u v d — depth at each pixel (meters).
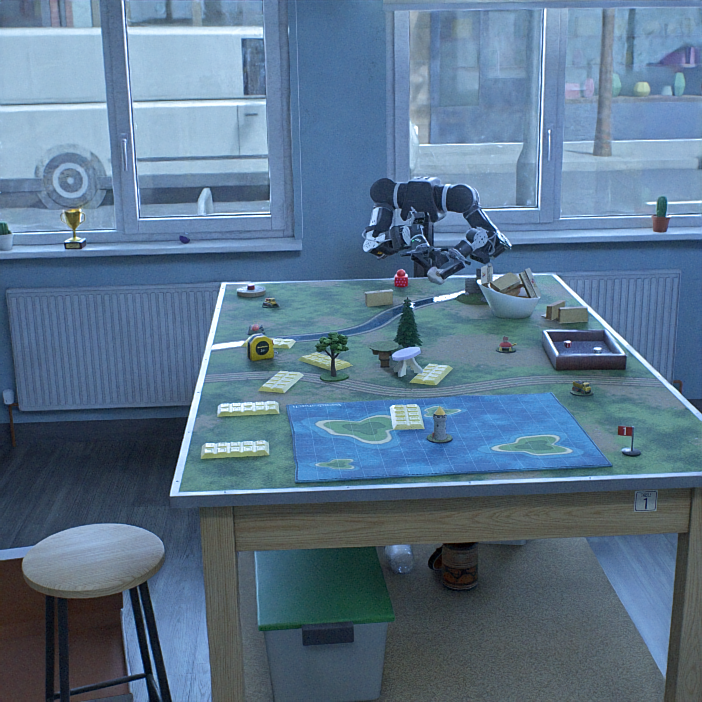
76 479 4.496
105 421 4.880
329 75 4.494
